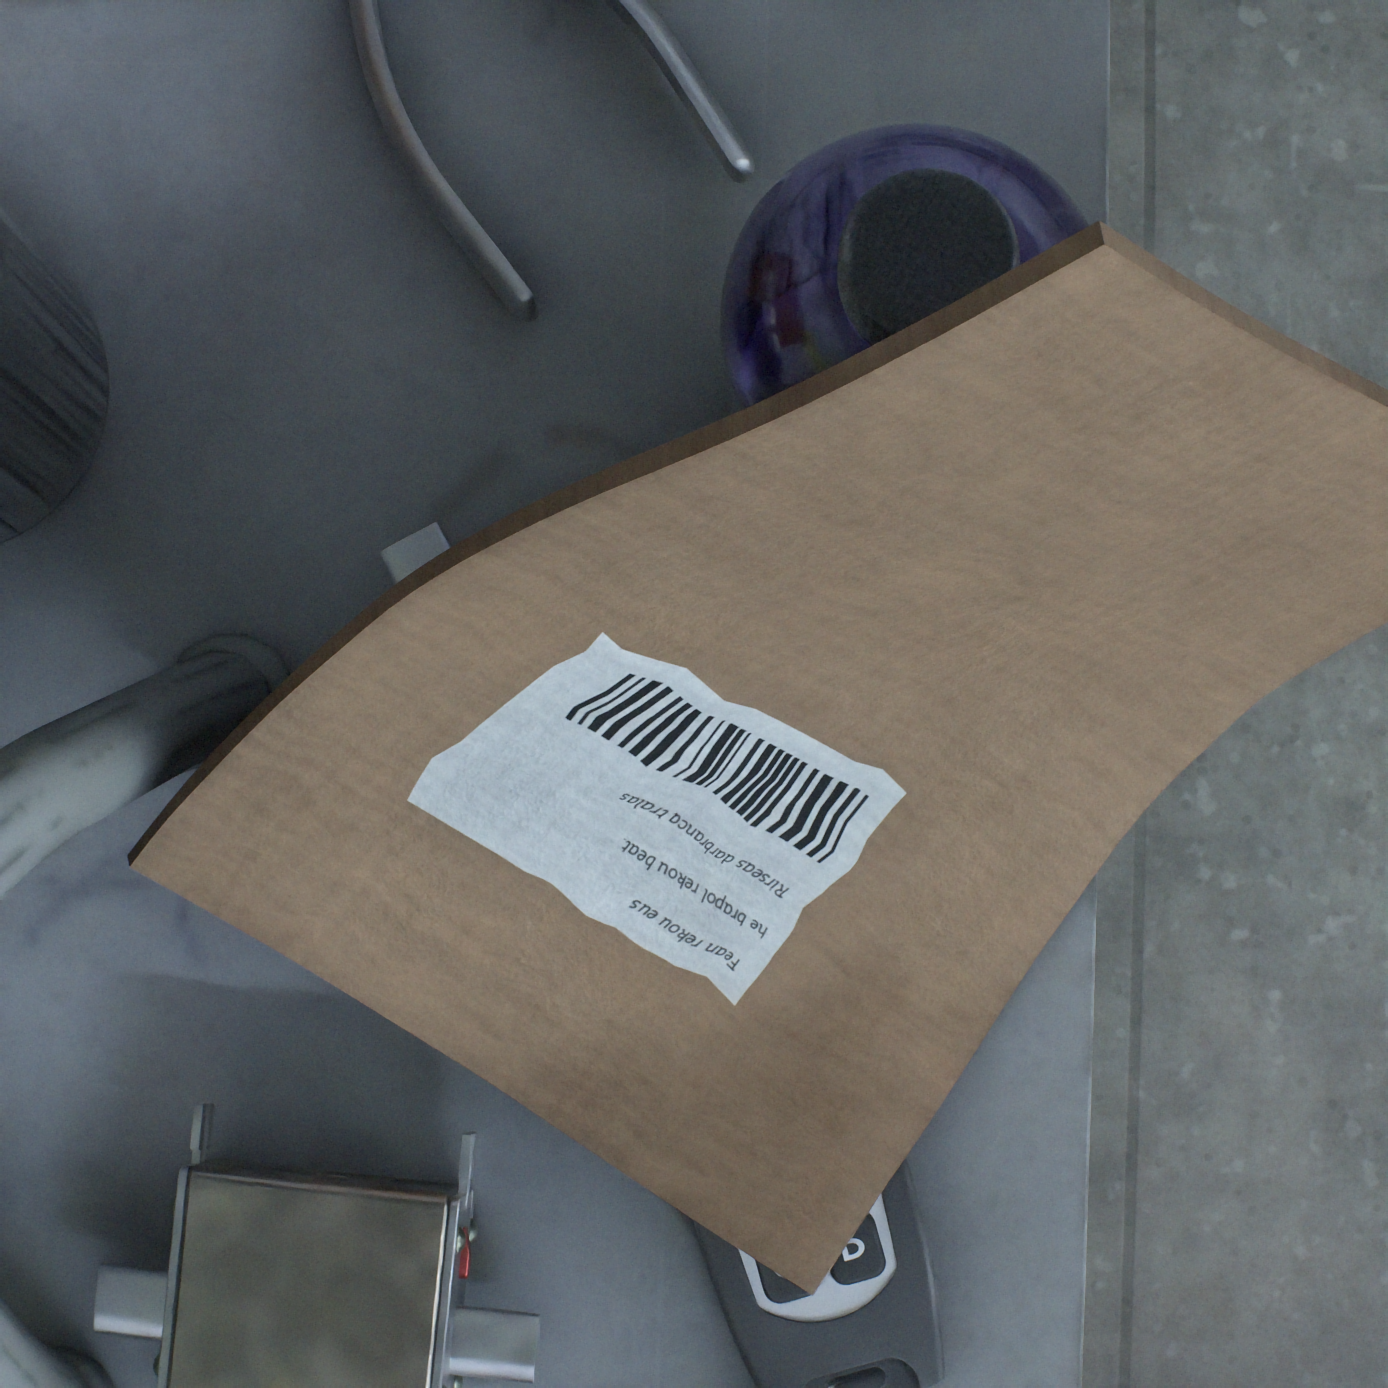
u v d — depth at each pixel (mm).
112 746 503
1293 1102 1275
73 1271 556
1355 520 497
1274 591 515
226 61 579
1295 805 1288
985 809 544
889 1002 545
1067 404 441
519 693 505
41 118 579
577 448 570
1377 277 1312
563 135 576
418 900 527
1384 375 1307
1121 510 475
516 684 503
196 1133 538
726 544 474
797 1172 537
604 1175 556
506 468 570
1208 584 508
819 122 575
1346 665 1294
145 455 572
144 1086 559
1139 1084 1278
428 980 533
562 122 577
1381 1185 1271
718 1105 540
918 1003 546
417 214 575
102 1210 557
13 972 562
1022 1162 554
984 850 547
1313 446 468
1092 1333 1267
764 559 479
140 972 562
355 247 575
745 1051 542
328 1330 525
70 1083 560
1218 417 452
